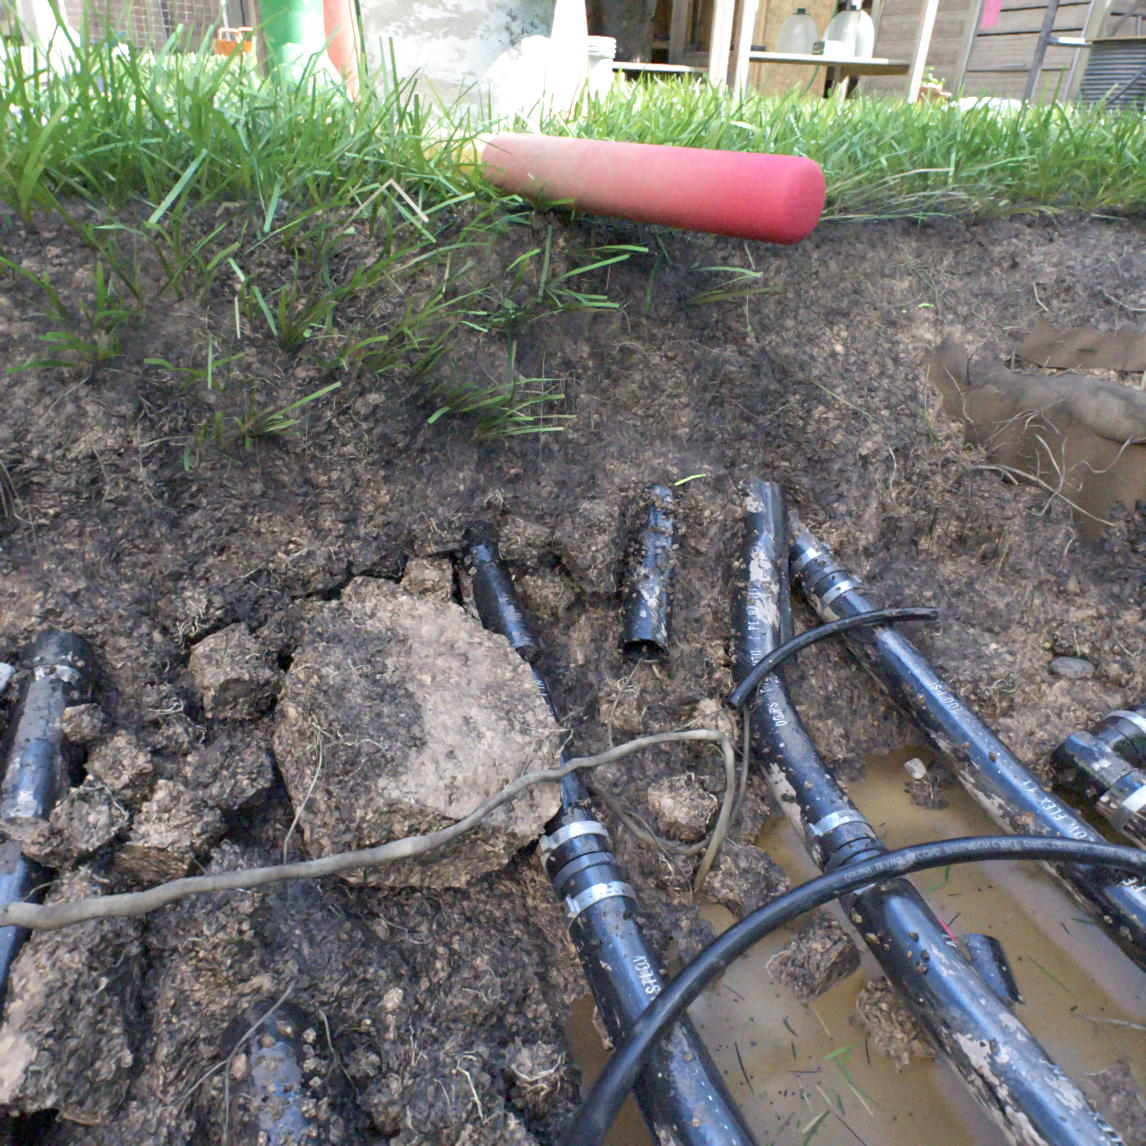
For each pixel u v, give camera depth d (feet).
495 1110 1.024
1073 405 1.926
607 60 7.785
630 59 11.987
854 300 2.072
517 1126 1.032
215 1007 1.052
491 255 1.793
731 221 1.475
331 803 1.221
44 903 1.089
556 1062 1.123
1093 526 1.982
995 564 2.005
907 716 1.667
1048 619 1.921
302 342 1.604
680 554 1.908
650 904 1.416
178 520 1.586
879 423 2.045
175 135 1.689
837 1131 1.136
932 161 2.428
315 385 1.620
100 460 1.441
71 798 1.169
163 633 1.463
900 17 18.948
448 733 1.304
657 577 1.734
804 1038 1.243
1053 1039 1.261
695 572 1.903
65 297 1.448
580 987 1.294
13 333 1.398
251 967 1.061
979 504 2.035
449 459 1.789
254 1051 1.015
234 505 1.611
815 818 1.393
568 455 1.918
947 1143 1.131
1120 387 1.928
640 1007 1.094
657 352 1.926
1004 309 2.058
